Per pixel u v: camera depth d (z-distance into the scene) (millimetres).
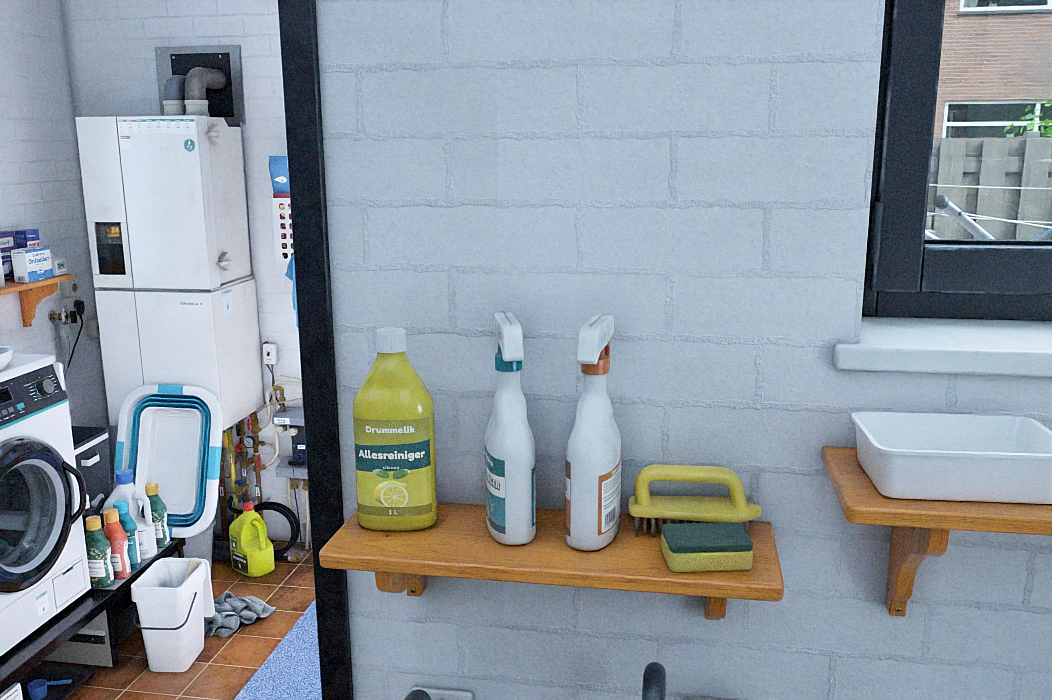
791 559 1189
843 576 1182
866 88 1051
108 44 3935
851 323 1111
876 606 1184
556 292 1165
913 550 1047
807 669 1219
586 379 1092
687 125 1093
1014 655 1167
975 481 956
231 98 3887
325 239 1191
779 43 1056
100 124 3583
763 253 1111
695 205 1112
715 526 1090
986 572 1149
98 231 3713
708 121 1088
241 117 3898
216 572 4013
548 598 1261
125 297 3729
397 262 1192
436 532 1156
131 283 3711
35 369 2957
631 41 1083
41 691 3098
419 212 1172
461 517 1202
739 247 1114
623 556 1087
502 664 1295
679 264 1131
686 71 1080
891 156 1204
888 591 1163
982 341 1120
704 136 1092
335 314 1222
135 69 3939
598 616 1254
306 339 1224
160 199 3609
